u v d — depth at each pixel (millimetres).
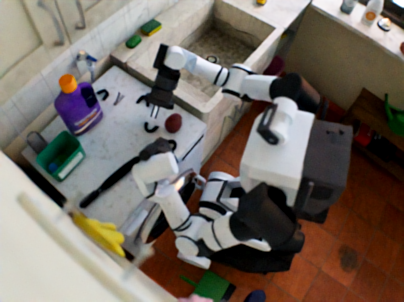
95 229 478
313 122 840
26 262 178
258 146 833
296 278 1805
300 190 836
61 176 1083
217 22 1765
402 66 1690
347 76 2059
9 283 125
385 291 1769
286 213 796
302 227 1958
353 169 2170
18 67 646
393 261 1864
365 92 1975
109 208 1089
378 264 1854
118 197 1110
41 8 601
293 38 2100
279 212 741
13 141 1156
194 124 1266
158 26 1436
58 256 282
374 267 1845
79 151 1100
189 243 885
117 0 797
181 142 1226
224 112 1507
